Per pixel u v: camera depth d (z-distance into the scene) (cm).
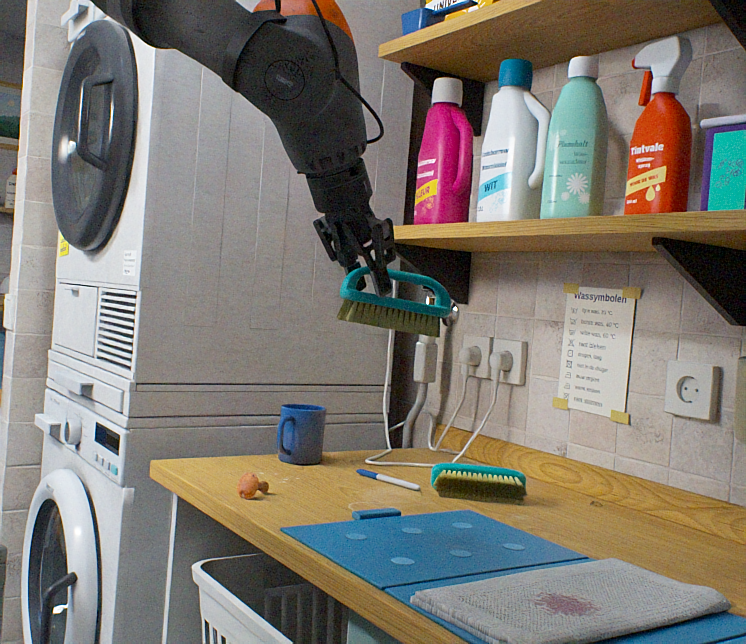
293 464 149.8
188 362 156.7
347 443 176.8
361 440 178.7
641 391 137.1
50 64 204.8
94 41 164.1
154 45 99.8
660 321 134.9
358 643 96.9
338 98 97.1
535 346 157.4
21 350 205.0
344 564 95.2
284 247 166.1
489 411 160.0
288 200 165.9
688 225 102.1
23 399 206.0
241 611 125.0
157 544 155.6
